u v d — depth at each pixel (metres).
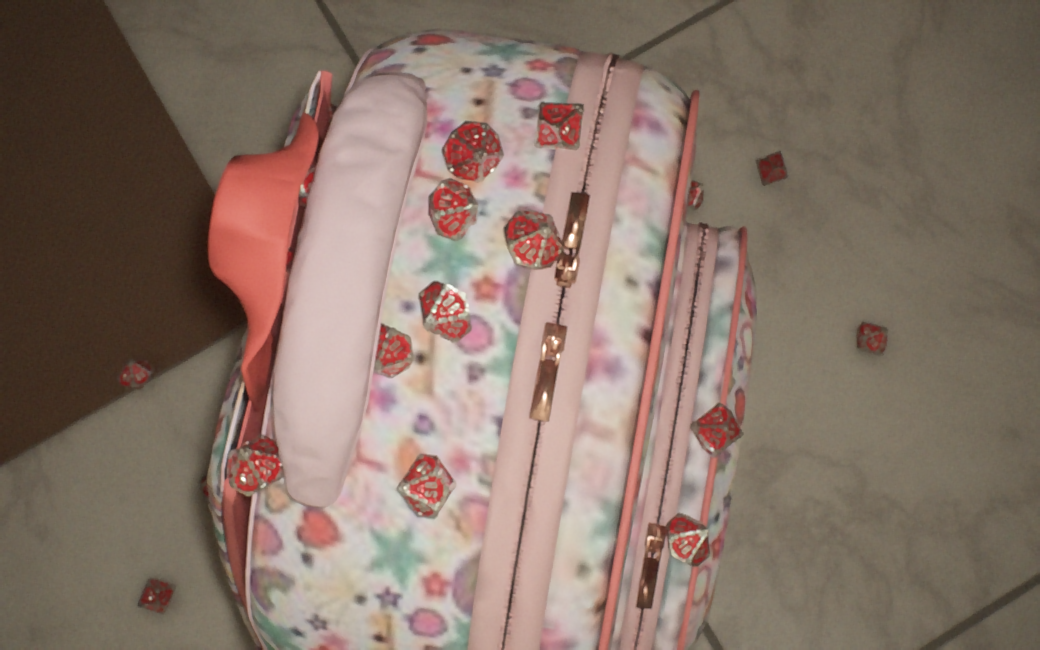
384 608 0.602
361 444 0.591
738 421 0.720
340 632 0.613
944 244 1.033
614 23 1.082
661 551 0.689
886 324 1.020
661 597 0.699
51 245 1.042
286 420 0.564
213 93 1.077
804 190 1.046
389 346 0.576
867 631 0.969
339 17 1.089
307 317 0.555
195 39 1.088
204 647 0.979
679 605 0.698
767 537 0.986
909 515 0.987
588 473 0.588
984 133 1.053
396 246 0.601
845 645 0.968
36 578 0.993
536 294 0.595
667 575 0.696
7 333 1.027
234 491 0.604
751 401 1.009
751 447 1.002
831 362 1.015
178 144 1.063
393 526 0.592
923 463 0.996
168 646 0.979
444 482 0.573
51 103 1.069
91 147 1.060
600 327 0.592
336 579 0.600
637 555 0.697
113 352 1.022
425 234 0.601
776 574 0.980
